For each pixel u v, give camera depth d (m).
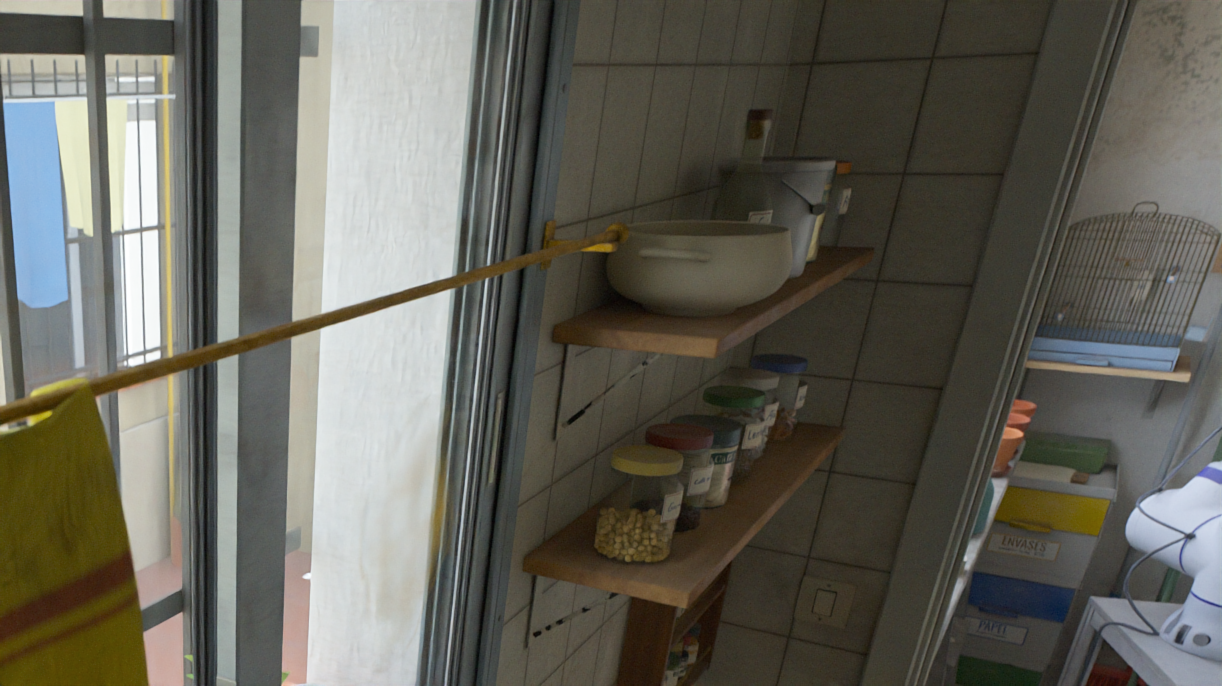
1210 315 3.161
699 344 1.118
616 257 1.230
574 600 1.532
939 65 1.555
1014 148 1.525
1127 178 3.174
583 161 1.159
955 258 1.617
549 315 1.196
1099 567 3.521
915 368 1.694
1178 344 3.185
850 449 1.787
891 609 1.817
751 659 2.001
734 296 1.169
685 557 1.301
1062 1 1.445
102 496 0.570
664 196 1.383
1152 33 3.043
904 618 1.809
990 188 1.565
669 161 1.364
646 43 1.208
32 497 0.539
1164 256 3.180
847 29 1.606
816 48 1.637
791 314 1.775
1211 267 3.126
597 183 1.204
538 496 1.315
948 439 1.687
